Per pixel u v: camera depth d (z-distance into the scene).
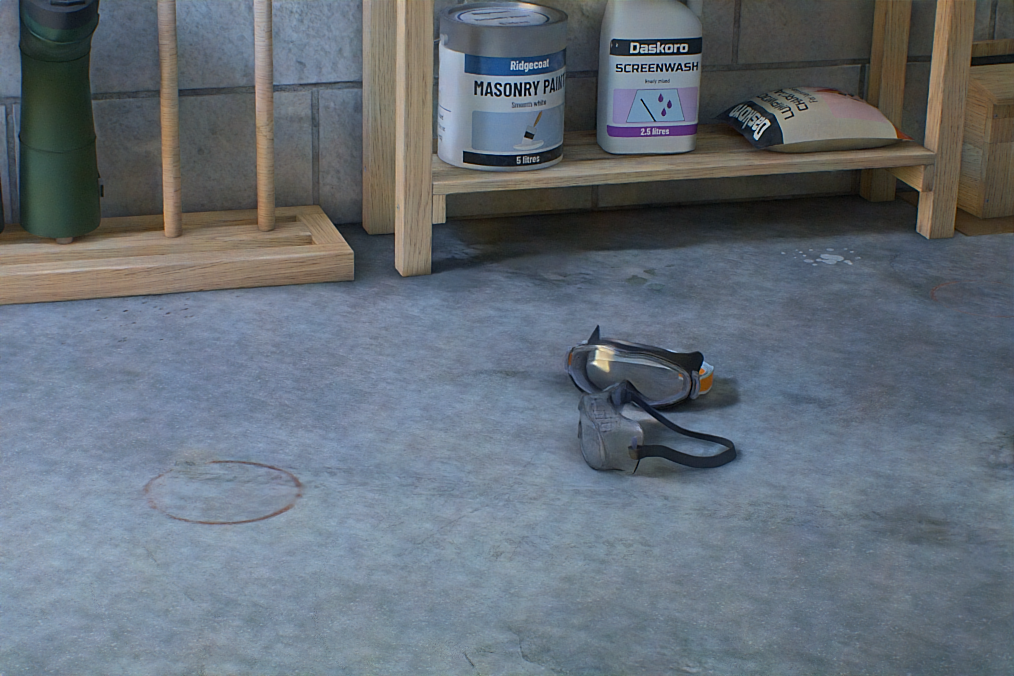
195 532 2.391
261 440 2.635
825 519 2.463
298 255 3.160
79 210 3.143
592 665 2.133
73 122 3.082
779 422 2.729
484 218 3.502
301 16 3.307
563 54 3.245
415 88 3.125
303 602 2.242
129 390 2.775
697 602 2.264
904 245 3.423
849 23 3.573
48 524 2.401
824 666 2.143
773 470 2.588
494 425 2.697
